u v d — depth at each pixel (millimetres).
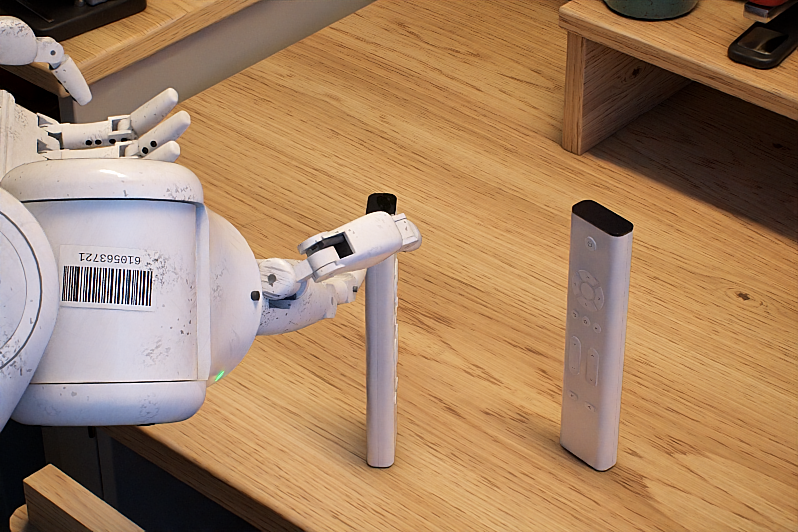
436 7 1741
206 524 1911
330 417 1279
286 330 882
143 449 1282
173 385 735
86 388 721
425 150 1546
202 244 780
